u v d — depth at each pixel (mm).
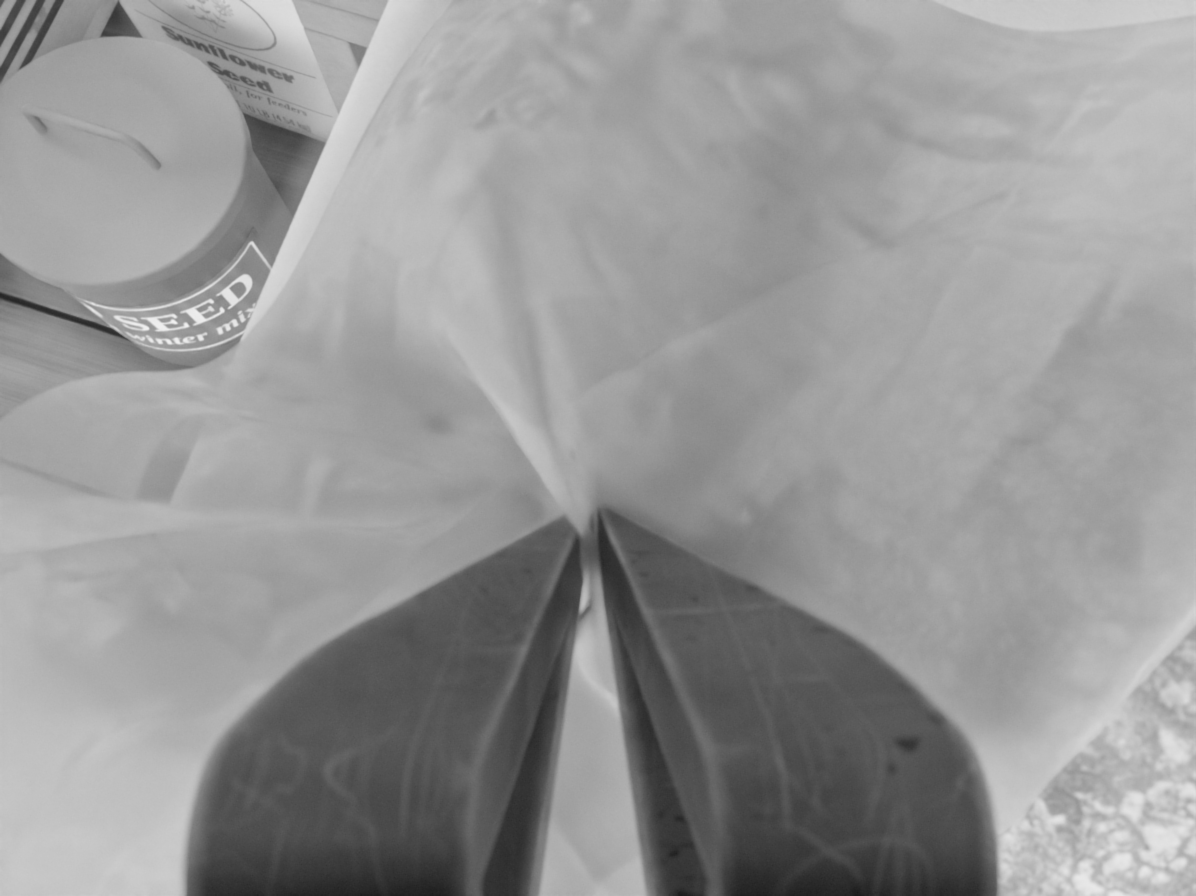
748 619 97
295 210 989
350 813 68
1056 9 207
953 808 69
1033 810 122
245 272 834
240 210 784
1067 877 126
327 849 68
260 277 861
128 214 734
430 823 68
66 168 738
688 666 87
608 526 132
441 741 73
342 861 68
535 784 111
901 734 73
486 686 83
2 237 735
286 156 1003
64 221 731
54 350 946
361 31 624
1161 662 114
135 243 734
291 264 189
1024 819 123
